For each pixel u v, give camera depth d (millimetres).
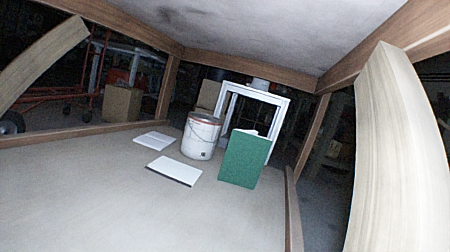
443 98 1605
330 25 311
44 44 320
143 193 412
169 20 587
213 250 307
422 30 115
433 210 57
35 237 174
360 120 176
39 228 192
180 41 907
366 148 145
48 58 346
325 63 554
